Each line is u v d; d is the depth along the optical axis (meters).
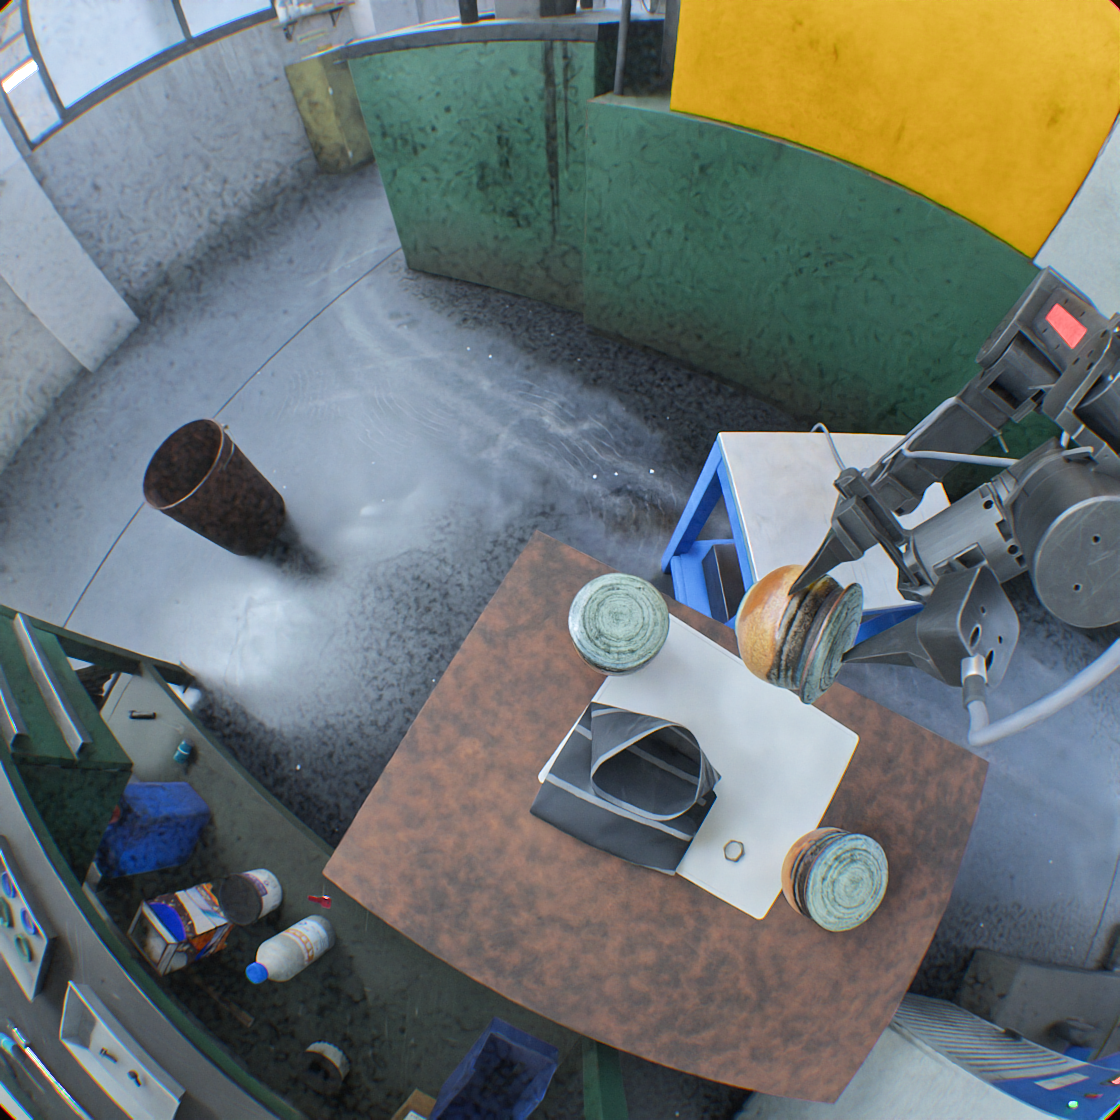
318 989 0.648
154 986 0.244
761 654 0.319
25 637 0.542
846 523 0.237
